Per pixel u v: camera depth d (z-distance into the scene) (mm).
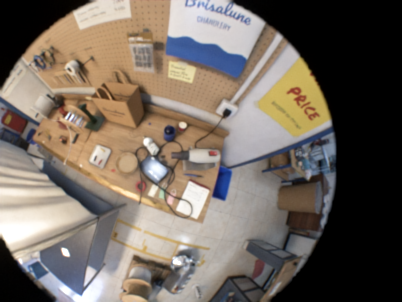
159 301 954
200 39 175
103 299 889
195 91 440
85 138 686
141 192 580
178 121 712
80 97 750
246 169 1521
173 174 628
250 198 1406
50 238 251
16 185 296
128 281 768
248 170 1517
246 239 1237
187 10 96
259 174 1499
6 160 337
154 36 230
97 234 1088
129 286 713
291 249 801
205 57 233
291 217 1125
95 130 691
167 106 649
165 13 134
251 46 125
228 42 148
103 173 627
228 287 838
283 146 449
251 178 1484
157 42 254
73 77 488
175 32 176
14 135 1408
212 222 1340
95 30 191
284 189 1272
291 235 1006
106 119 721
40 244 184
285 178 1271
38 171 718
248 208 1368
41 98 538
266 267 991
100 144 673
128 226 1331
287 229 1176
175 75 391
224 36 136
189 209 573
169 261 1202
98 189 1449
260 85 259
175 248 1256
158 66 368
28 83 396
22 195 297
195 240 1281
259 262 1066
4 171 256
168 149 664
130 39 221
